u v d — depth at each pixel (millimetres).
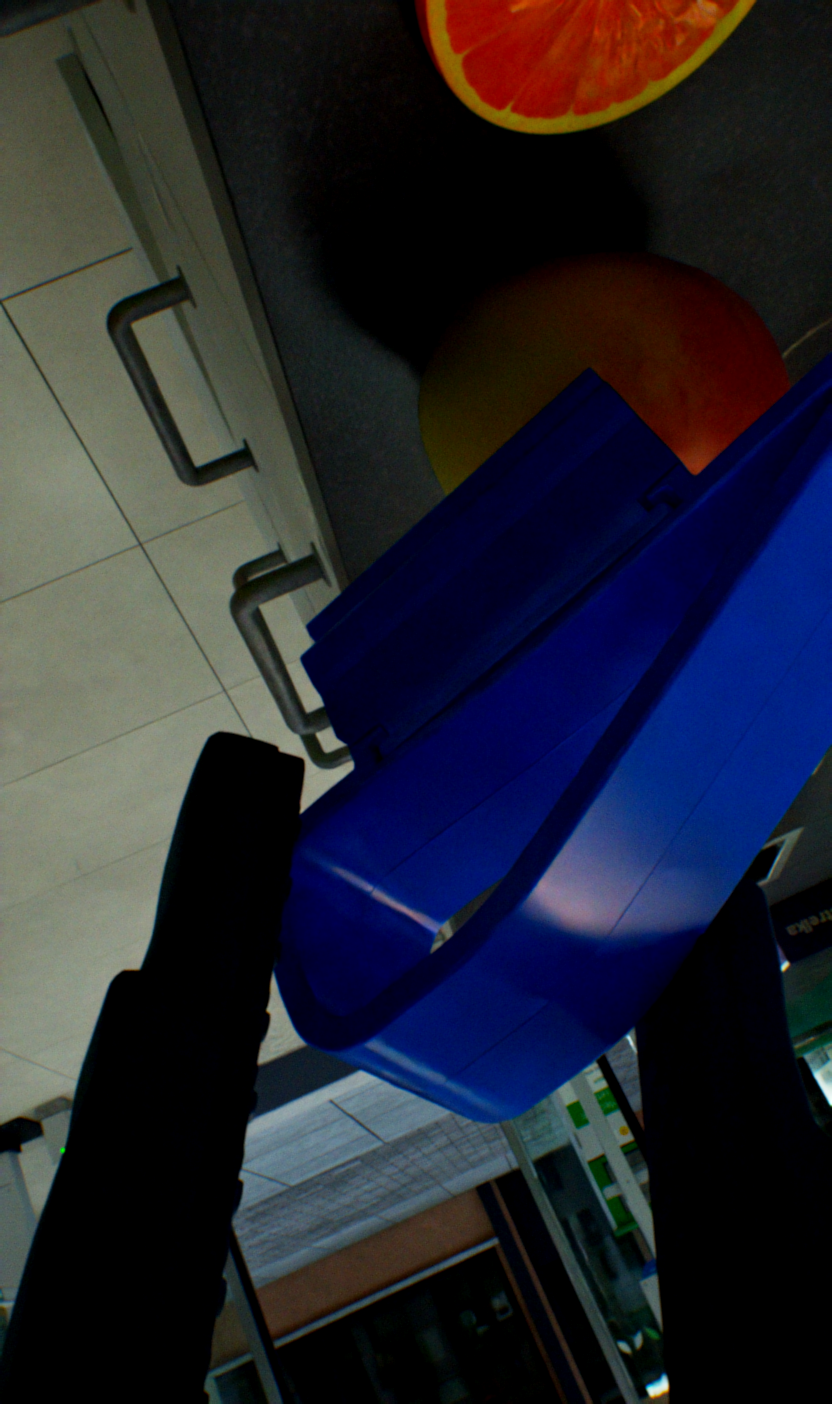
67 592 1864
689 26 250
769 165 303
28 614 1871
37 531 1725
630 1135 4928
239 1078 111
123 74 399
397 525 369
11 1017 3262
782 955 1133
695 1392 116
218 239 331
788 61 277
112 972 3280
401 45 235
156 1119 105
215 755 138
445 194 270
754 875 995
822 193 319
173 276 674
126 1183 100
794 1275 115
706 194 302
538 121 255
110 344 1498
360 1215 10409
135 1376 91
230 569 1980
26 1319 92
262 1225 8538
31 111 1215
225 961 118
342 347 297
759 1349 110
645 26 246
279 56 227
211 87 227
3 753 2169
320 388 306
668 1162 133
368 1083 5879
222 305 421
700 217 308
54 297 1409
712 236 316
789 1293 114
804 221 326
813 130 299
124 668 2096
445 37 230
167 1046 110
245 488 1116
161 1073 108
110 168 1015
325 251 270
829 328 372
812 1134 127
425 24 227
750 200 311
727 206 309
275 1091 5206
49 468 1632
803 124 296
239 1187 106
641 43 249
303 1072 5118
